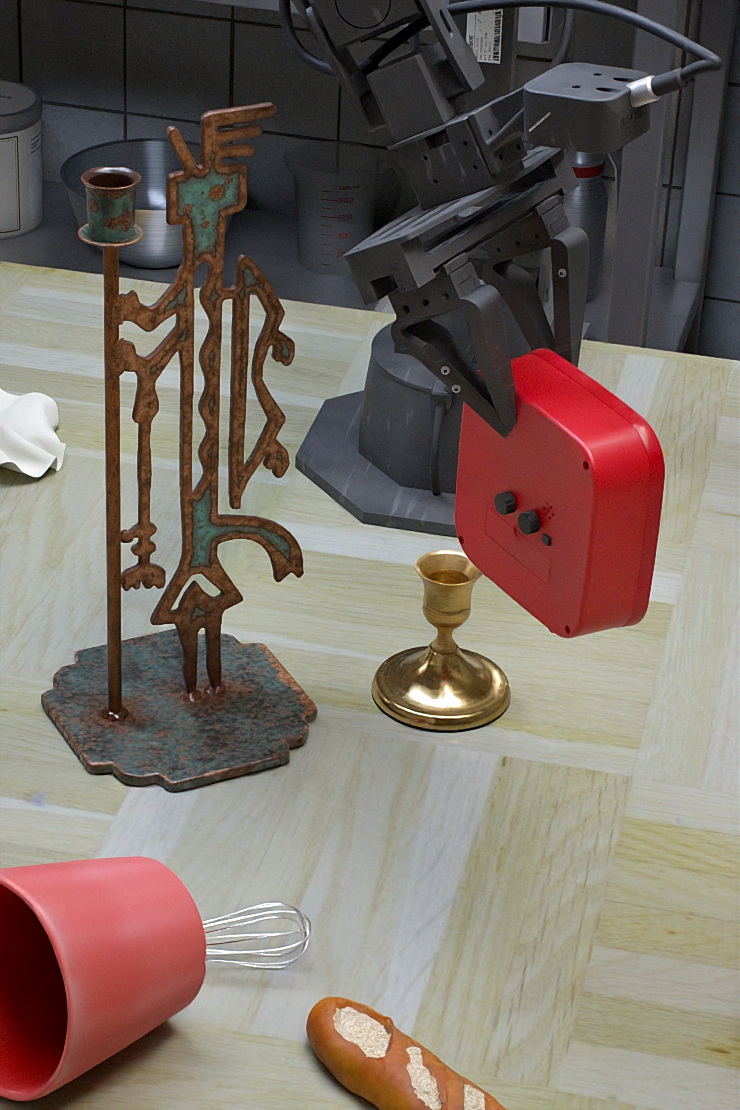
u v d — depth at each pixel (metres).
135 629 1.591
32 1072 1.241
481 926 1.362
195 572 1.476
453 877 1.396
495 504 1.281
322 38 1.238
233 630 1.595
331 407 1.828
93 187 1.327
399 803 1.451
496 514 1.295
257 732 1.490
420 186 1.251
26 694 1.526
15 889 1.198
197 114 3.609
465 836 1.427
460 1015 1.302
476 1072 1.267
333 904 1.372
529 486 1.263
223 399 1.852
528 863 1.409
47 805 1.435
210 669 1.514
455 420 1.704
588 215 3.340
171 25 3.554
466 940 1.352
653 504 1.236
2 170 3.453
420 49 1.263
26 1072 1.242
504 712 1.531
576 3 1.203
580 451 1.218
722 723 1.531
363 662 1.571
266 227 3.571
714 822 1.448
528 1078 1.264
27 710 1.513
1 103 3.457
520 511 1.275
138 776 1.450
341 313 1.979
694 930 1.366
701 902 1.387
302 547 1.682
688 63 3.404
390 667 1.548
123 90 3.619
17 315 1.953
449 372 1.251
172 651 1.558
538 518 1.261
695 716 1.536
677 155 3.468
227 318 1.964
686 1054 1.284
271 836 1.420
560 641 1.600
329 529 1.703
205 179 1.359
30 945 1.285
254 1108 1.239
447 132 1.230
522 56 3.456
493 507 1.295
